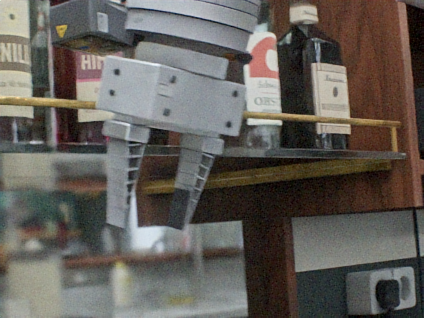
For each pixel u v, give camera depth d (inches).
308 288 62.80
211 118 32.51
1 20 36.87
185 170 33.86
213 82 32.25
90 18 33.13
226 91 32.86
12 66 36.97
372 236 68.43
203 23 30.71
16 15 37.30
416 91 55.24
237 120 33.61
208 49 31.54
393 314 64.86
